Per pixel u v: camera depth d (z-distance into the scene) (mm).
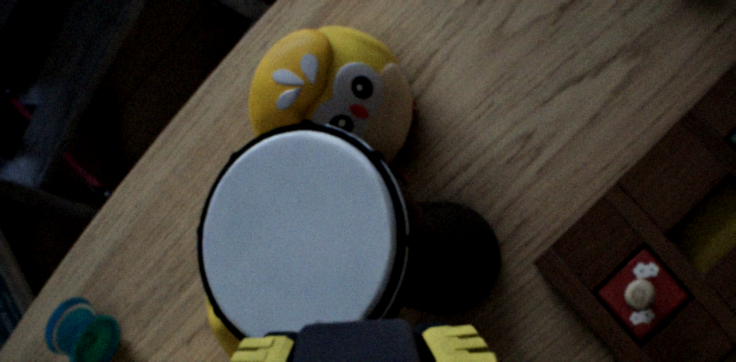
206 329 580
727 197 409
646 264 421
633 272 425
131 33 1609
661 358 419
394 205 294
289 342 230
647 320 422
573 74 454
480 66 481
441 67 493
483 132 481
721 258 403
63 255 1703
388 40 510
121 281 620
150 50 1580
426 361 215
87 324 576
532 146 467
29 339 679
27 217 1767
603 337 435
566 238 444
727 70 397
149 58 1581
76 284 646
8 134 1811
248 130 561
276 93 426
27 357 681
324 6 532
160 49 1567
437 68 494
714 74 414
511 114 473
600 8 444
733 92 396
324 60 421
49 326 585
